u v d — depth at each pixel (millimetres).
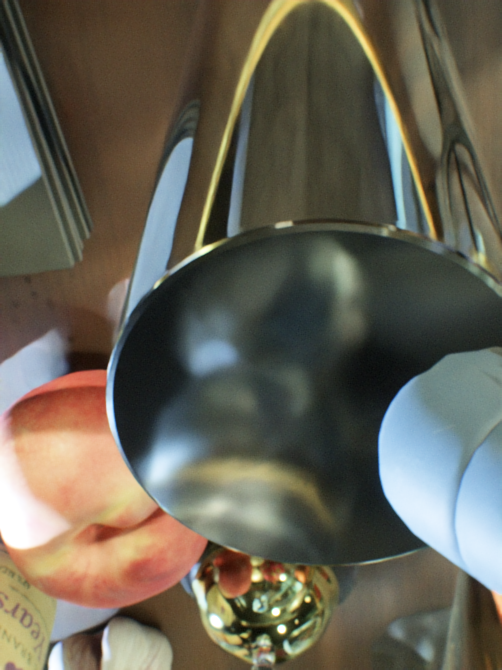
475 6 349
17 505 384
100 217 401
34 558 400
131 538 397
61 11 357
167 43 361
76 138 383
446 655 382
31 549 397
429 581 505
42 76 370
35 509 382
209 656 546
